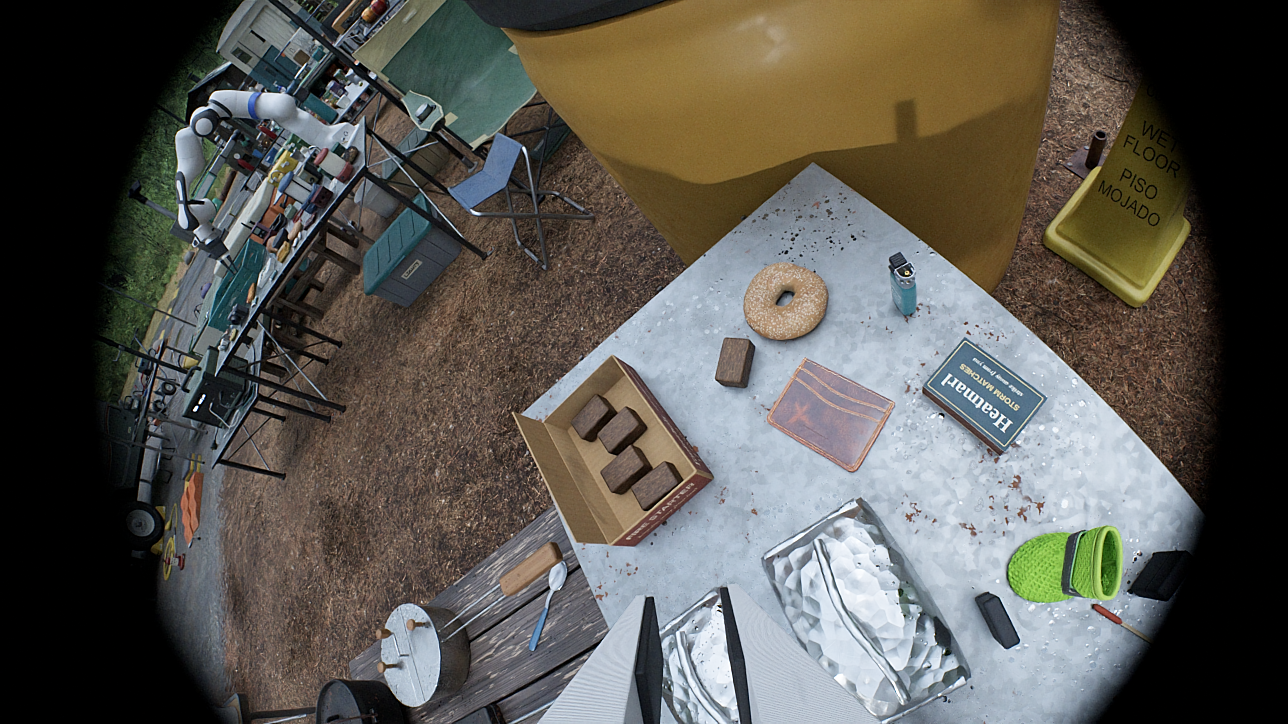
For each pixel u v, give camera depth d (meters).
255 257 1.995
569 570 0.836
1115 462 0.293
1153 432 0.773
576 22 0.487
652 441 0.503
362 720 0.760
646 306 0.577
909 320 0.419
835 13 0.392
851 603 0.322
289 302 2.760
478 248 2.128
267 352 2.803
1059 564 0.267
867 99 0.471
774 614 0.384
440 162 2.814
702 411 0.490
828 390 0.429
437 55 1.966
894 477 0.379
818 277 0.461
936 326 0.405
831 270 0.476
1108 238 0.848
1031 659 0.276
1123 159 0.690
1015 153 0.620
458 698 0.842
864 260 0.462
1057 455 0.319
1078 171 1.026
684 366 0.520
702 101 0.504
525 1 0.445
